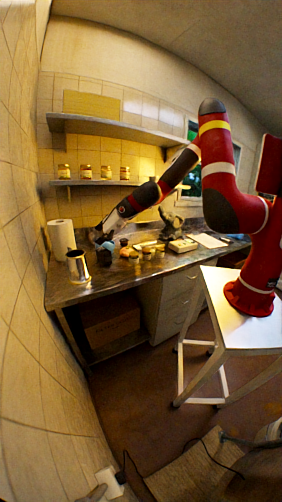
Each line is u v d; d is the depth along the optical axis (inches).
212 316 18.39
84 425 12.80
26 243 15.77
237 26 14.05
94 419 19.05
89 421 15.71
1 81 6.39
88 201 37.35
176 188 41.26
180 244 35.27
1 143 9.22
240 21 12.31
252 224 15.11
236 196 14.32
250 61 24.48
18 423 3.86
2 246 9.44
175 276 30.47
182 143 34.91
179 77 33.37
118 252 33.93
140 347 44.01
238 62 26.53
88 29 16.95
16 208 13.51
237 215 14.39
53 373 12.36
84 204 37.12
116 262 29.68
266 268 15.47
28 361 8.47
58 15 11.59
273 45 15.49
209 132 14.77
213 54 26.03
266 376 15.90
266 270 15.48
